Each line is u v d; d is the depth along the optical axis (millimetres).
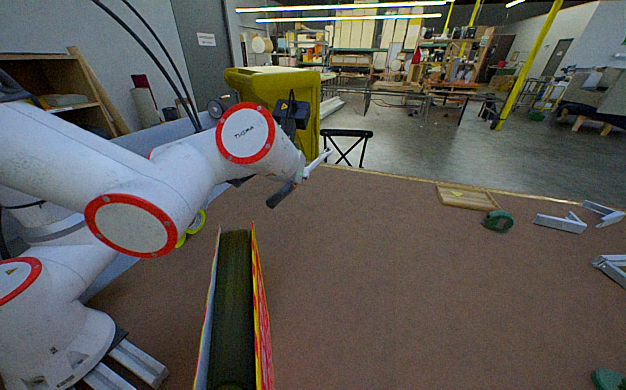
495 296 591
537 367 458
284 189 518
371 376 441
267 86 1841
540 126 5398
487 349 484
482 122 5640
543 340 501
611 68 5312
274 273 642
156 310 546
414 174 3142
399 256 703
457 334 509
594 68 8072
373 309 556
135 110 2024
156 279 620
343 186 1067
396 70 10811
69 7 1504
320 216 869
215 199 958
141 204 191
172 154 260
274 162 301
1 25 1260
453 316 544
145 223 203
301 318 535
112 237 212
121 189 193
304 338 497
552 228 829
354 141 4282
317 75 2054
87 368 407
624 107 4558
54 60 1363
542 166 3434
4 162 177
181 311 545
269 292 591
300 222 837
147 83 1850
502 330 518
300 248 726
